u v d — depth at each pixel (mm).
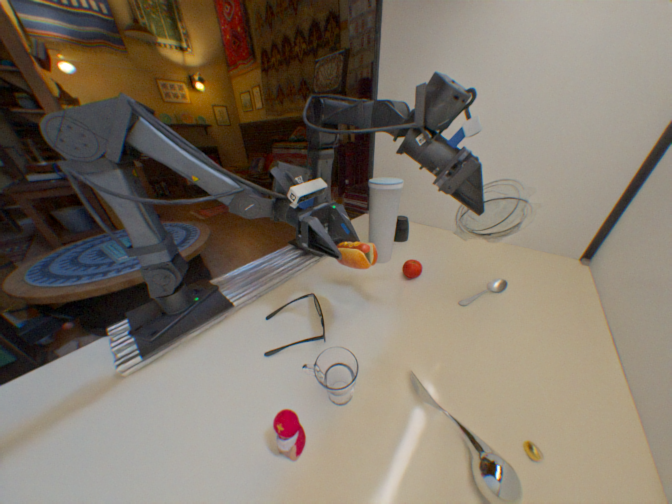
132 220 378
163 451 312
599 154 619
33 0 2867
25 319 1553
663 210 462
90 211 347
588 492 266
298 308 564
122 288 1182
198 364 431
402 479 280
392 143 997
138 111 281
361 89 2416
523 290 604
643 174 575
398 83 882
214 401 369
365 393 374
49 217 3309
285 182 436
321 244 429
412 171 989
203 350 459
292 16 3015
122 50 3540
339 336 482
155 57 3866
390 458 299
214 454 307
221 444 317
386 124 427
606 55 548
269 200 439
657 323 367
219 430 332
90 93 3480
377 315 535
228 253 2367
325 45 2867
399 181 611
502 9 628
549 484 273
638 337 394
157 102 4071
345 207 2023
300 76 3356
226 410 357
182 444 318
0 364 1008
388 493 270
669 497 257
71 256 1413
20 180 2330
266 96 4077
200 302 534
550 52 603
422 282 648
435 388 379
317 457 301
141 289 1356
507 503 237
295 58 3290
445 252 807
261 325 516
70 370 426
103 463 302
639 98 542
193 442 320
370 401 363
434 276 674
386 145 1020
